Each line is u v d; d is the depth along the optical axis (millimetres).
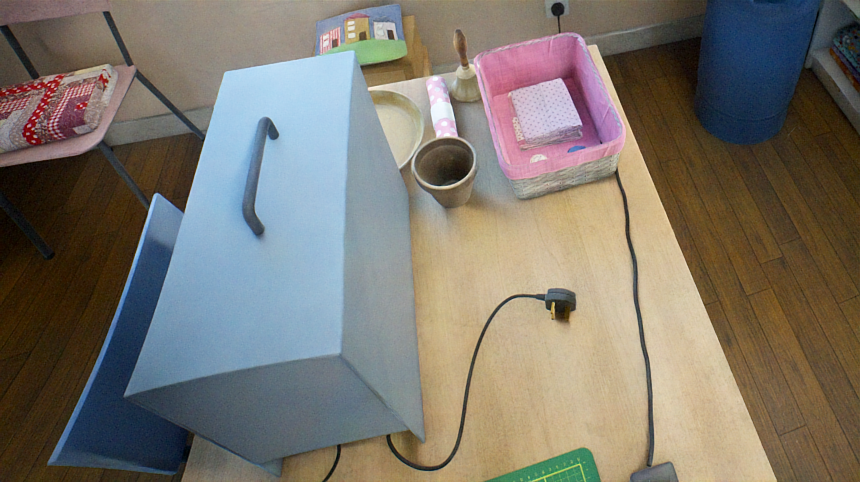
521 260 945
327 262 570
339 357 501
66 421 1312
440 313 867
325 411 574
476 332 844
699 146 2044
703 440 715
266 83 776
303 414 567
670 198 1879
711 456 698
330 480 672
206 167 659
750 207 1840
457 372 793
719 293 1611
